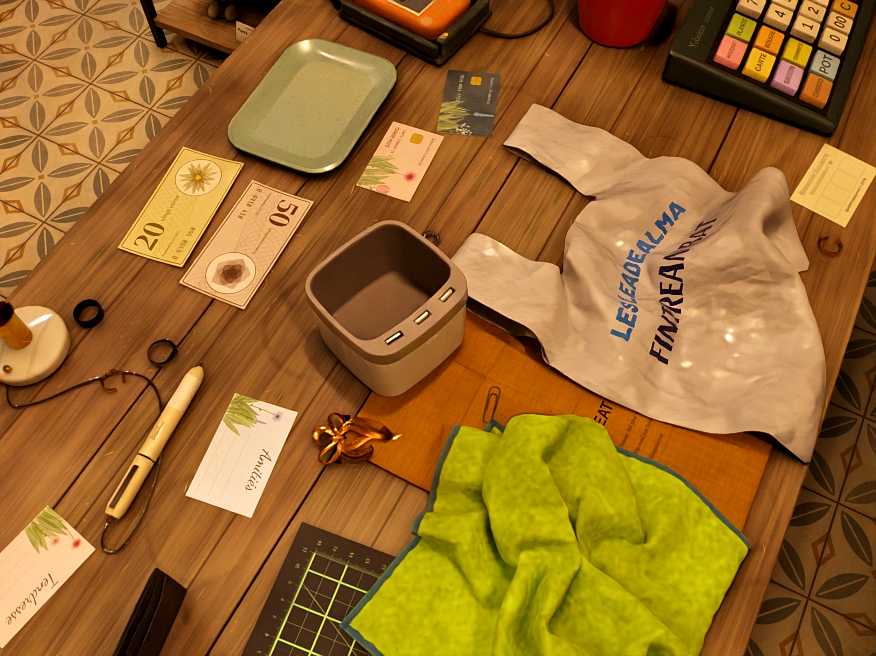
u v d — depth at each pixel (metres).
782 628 1.439
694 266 0.680
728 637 0.568
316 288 0.640
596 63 0.846
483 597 0.572
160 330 0.695
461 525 0.580
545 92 0.826
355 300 0.692
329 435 0.646
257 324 0.697
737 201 0.698
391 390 0.644
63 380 0.672
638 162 0.775
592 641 0.555
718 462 0.627
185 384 0.653
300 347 0.685
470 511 0.604
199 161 0.785
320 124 0.802
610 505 0.584
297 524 0.611
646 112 0.811
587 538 0.581
